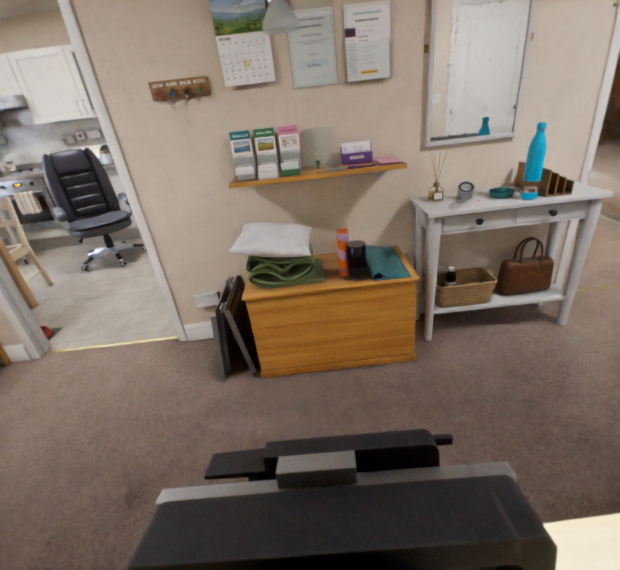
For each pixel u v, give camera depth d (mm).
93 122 4261
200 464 1517
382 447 103
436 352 1989
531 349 1938
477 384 1754
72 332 2587
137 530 1305
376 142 1839
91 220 3564
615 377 1710
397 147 1857
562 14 1623
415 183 1951
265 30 1517
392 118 1790
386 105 1760
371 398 1740
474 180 1962
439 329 2172
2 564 1235
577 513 1206
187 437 1649
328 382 1865
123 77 1644
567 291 1984
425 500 89
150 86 1655
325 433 1588
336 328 1823
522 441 1462
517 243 2159
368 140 1782
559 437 1462
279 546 82
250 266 1732
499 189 1854
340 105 1749
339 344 1873
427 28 1622
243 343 1850
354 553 79
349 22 1588
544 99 1790
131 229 4383
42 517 1382
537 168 1633
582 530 404
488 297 2005
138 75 1644
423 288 2166
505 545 78
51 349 2419
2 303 2136
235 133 1744
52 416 1860
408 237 2100
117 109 1703
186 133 1769
